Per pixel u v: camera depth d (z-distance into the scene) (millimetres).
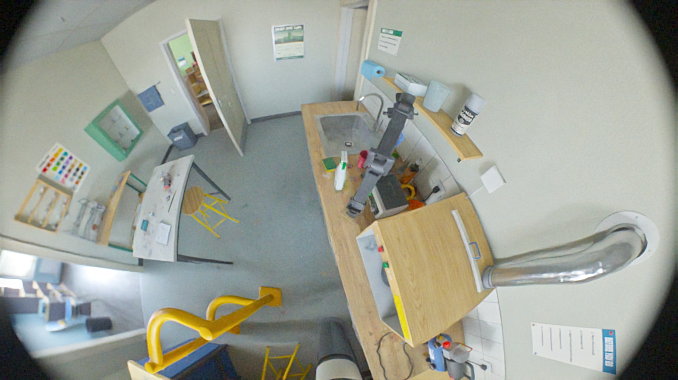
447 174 674
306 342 913
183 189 847
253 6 807
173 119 1770
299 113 2714
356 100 1571
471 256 386
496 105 318
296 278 1338
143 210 668
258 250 1460
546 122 152
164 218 682
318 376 303
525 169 265
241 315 562
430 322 277
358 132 1445
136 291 664
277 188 1889
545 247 165
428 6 302
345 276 653
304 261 1448
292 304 1170
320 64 1912
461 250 416
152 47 579
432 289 347
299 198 1836
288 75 1969
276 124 2567
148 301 674
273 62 1694
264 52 1501
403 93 523
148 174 1521
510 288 253
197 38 597
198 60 761
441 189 724
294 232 1612
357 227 796
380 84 1065
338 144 1344
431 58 510
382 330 478
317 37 1476
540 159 202
